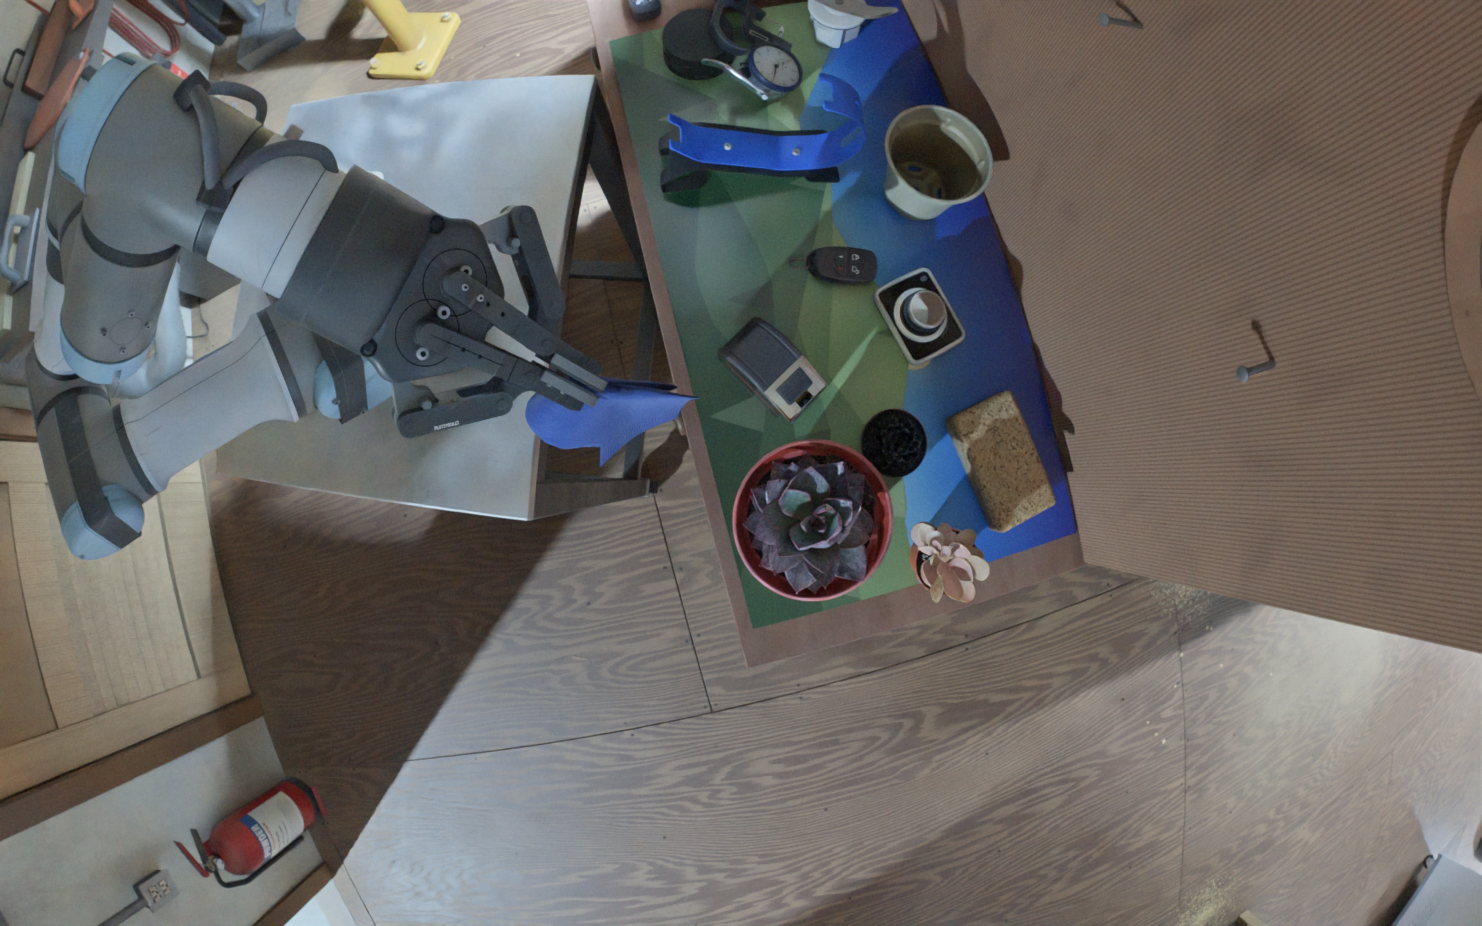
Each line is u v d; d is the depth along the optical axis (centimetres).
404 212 24.5
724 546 57.1
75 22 64.7
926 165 57.6
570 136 60.8
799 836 144.1
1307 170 20.7
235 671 140.4
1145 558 45.6
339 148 61.0
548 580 146.5
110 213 16.6
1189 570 39.5
